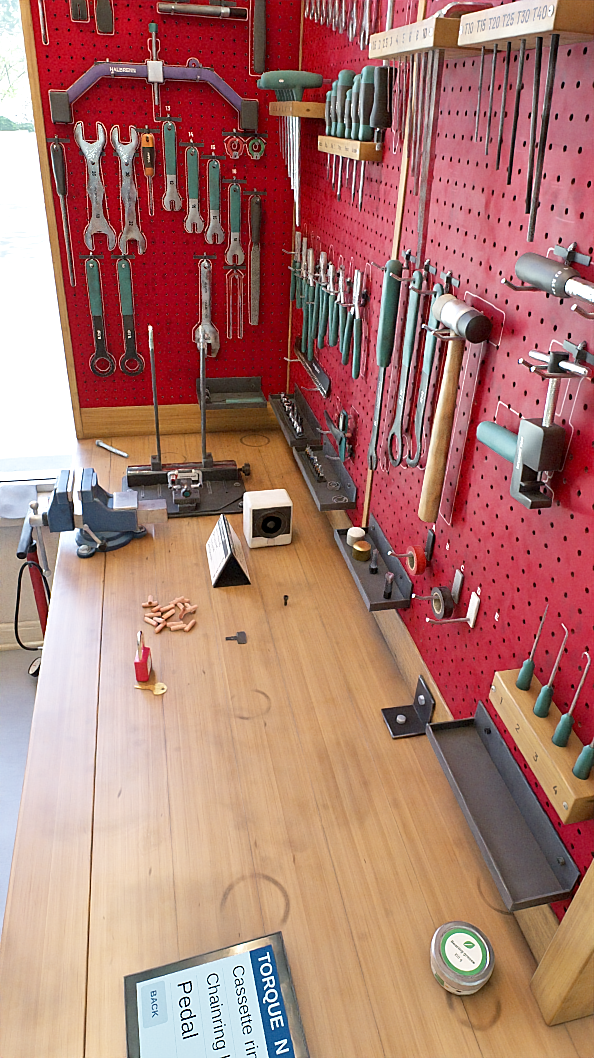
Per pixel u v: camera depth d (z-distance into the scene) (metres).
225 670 1.131
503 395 0.747
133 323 1.739
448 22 0.665
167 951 0.746
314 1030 0.686
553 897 0.675
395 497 1.117
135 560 1.388
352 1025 0.692
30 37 1.374
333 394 1.451
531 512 0.709
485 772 0.816
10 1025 0.674
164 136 1.518
